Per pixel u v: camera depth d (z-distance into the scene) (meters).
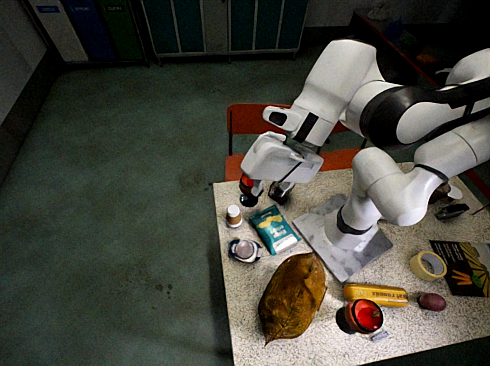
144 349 1.333
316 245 0.931
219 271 1.595
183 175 2.047
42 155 2.109
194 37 2.803
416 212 0.600
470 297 0.857
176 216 1.818
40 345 1.324
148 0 2.453
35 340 1.336
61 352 1.310
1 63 2.046
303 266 0.644
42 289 1.487
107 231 1.725
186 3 2.526
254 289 0.843
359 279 0.878
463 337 0.784
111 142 2.235
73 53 2.779
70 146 2.185
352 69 0.380
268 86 2.875
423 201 0.606
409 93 0.340
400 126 0.347
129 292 1.498
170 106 2.578
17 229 1.706
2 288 1.481
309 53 3.394
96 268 1.574
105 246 1.661
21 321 1.385
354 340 0.766
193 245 1.692
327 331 0.778
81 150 2.162
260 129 1.454
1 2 2.122
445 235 0.997
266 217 0.968
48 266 1.568
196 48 2.901
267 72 3.056
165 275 1.566
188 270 1.591
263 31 2.873
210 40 2.836
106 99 2.602
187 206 1.872
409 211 0.601
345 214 0.824
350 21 3.374
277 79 2.972
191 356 1.323
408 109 0.339
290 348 0.747
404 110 0.339
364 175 0.696
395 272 0.898
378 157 0.685
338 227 0.875
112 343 1.343
